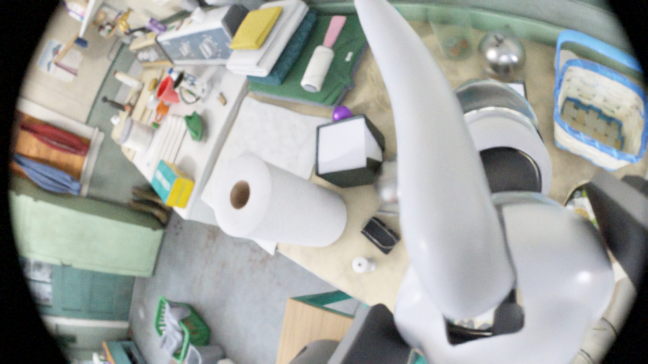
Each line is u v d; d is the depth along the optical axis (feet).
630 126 0.939
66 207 5.034
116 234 6.489
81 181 6.131
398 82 0.241
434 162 0.165
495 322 0.201
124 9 3.779
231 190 1.399
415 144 0.184
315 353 1.991
